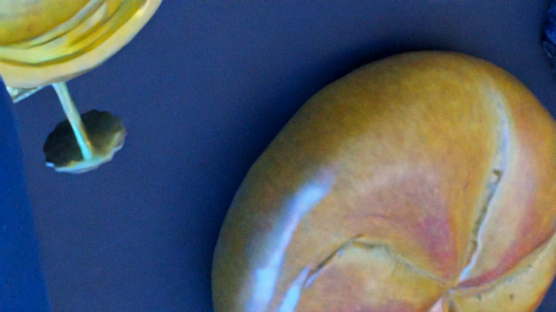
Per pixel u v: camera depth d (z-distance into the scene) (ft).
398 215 1.061
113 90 1.023
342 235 1.063
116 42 0.747
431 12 1.139
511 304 1.184
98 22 0.760
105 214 1.087
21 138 1.006
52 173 1.038
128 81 1.026
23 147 1.011
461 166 1.068
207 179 1.120
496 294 1.177
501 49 1.206
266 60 1.081
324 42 1.100
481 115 1.084
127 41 0.753
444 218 1.069
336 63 1.119
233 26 1.046
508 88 1.113
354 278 1.073
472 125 1.076
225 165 1.121
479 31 1.179
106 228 1.096
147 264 1.140
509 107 1.105
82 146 0.826
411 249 1.085
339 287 1.071
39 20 0.745
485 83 1.098
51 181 1.042
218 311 1.126
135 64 1.020
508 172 1.110
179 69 1.043
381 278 1.085
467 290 1.151
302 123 1.073
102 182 1.067
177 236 1.139
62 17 0.756
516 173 1.113
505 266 1.135
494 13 1.176
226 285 1.101
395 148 1.043
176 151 1.087
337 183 1.044
